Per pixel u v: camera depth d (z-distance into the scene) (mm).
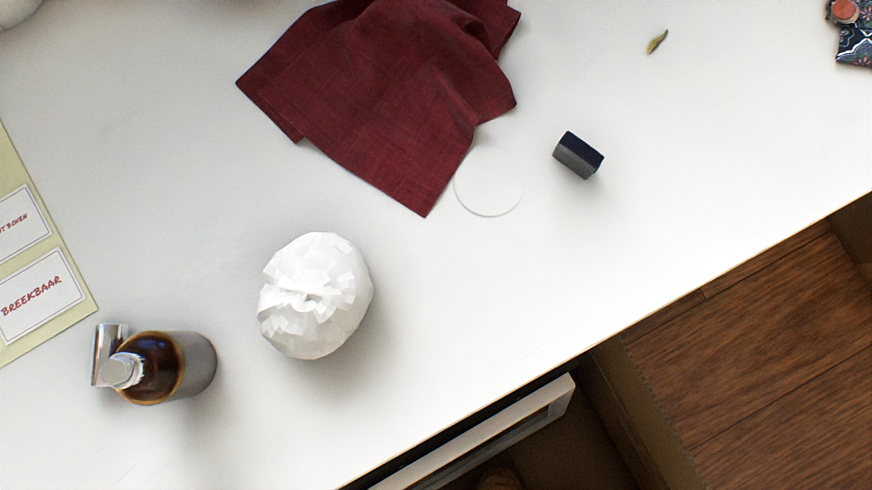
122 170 725
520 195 723
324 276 642
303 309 633
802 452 1388
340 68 743
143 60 747
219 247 711
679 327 1432
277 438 677
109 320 697
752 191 725
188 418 680
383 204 720
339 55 741
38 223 712
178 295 701
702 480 923
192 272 706
